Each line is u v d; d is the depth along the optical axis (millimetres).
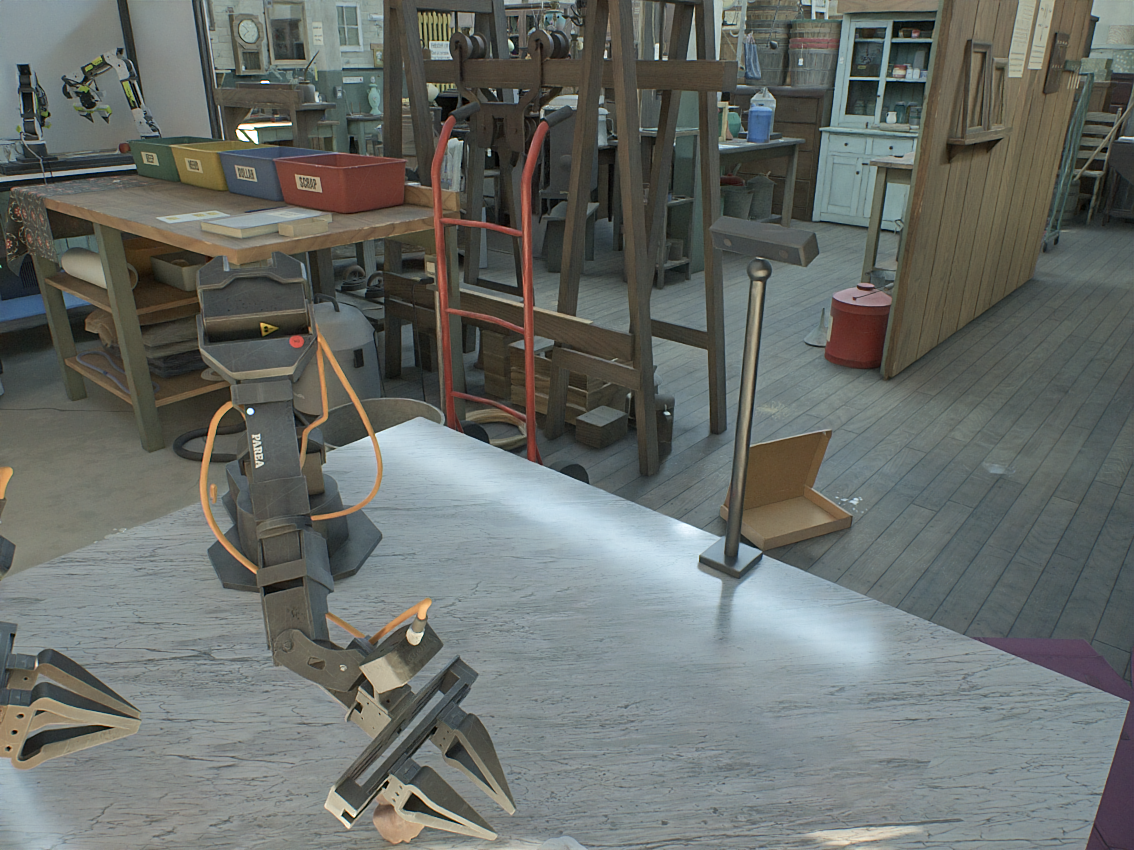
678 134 4716
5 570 489
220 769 723
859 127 6881
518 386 3320
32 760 519
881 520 2500
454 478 1238
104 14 4316
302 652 635
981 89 3500
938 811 686
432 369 3654
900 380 3612
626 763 735
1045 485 2712
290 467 700
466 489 1207
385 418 2215
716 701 808
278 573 659
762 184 6087
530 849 653
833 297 3754
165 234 2243
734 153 5473
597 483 2711
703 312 4571
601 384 3092
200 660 856
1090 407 3341
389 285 3343
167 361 3031
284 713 788
